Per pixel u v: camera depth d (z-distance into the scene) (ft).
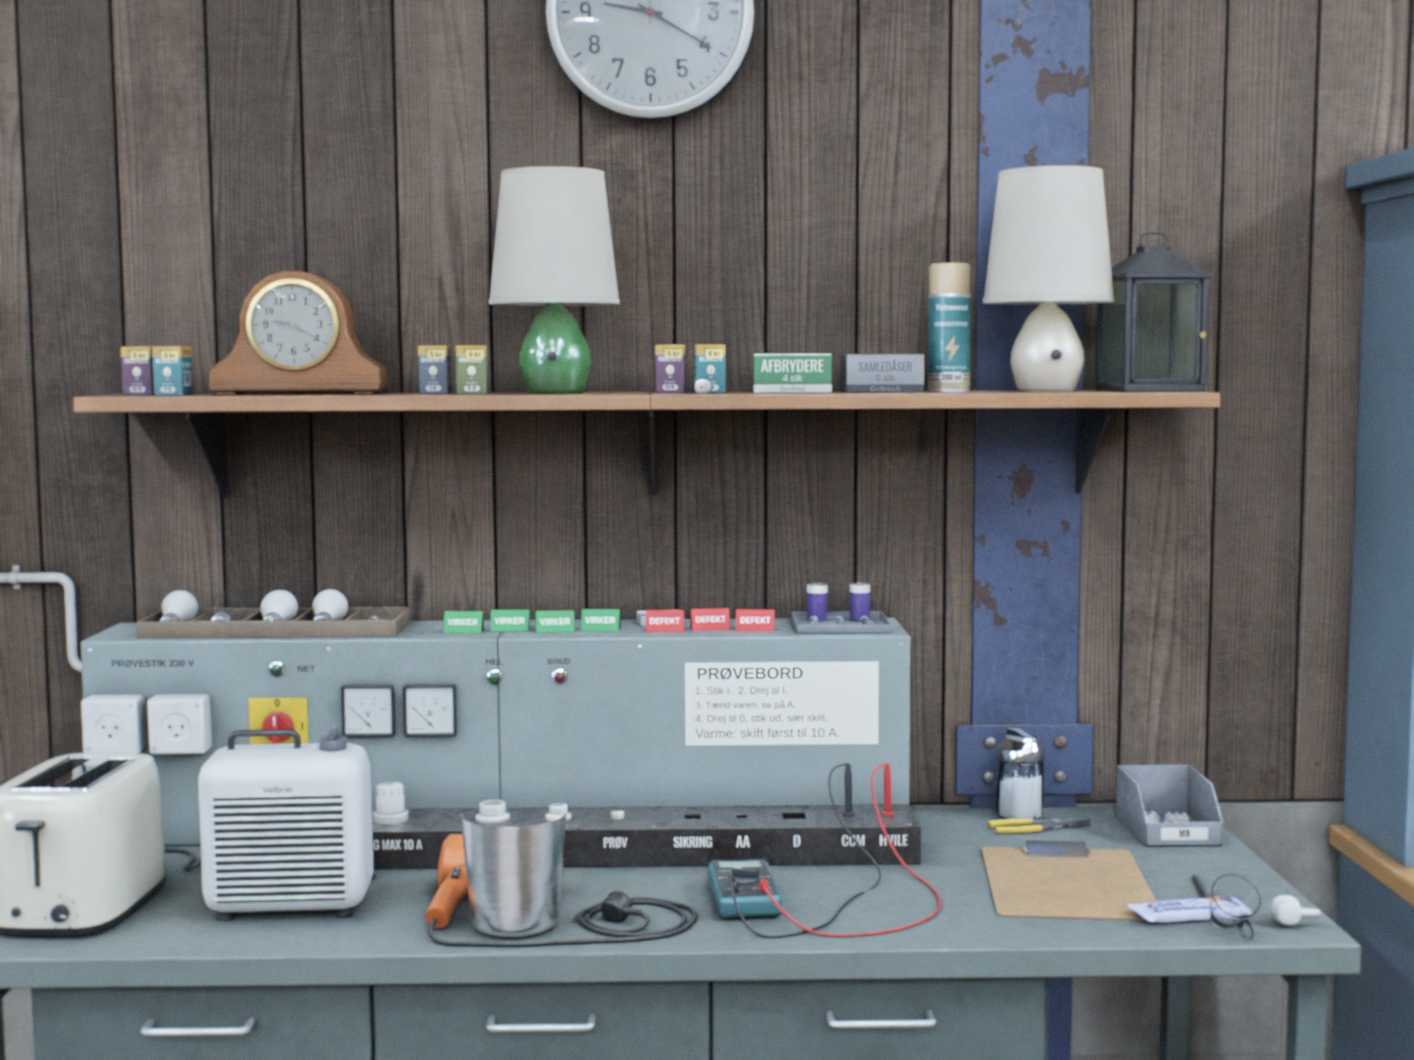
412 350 9.098
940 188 9.065
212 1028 7.111
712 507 9.221
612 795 8.707
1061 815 9.218
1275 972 7.197
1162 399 8.414
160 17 8.889
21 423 9.102
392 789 8.411
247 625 8.652
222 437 9.040
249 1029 7.132
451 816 8.539
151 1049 7.234
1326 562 9.321
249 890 7.481
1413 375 8.512
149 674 8.593
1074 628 9.315
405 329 9.085
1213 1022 9.590
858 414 9.188
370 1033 7.249
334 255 9.036
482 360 8.589
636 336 9.113
